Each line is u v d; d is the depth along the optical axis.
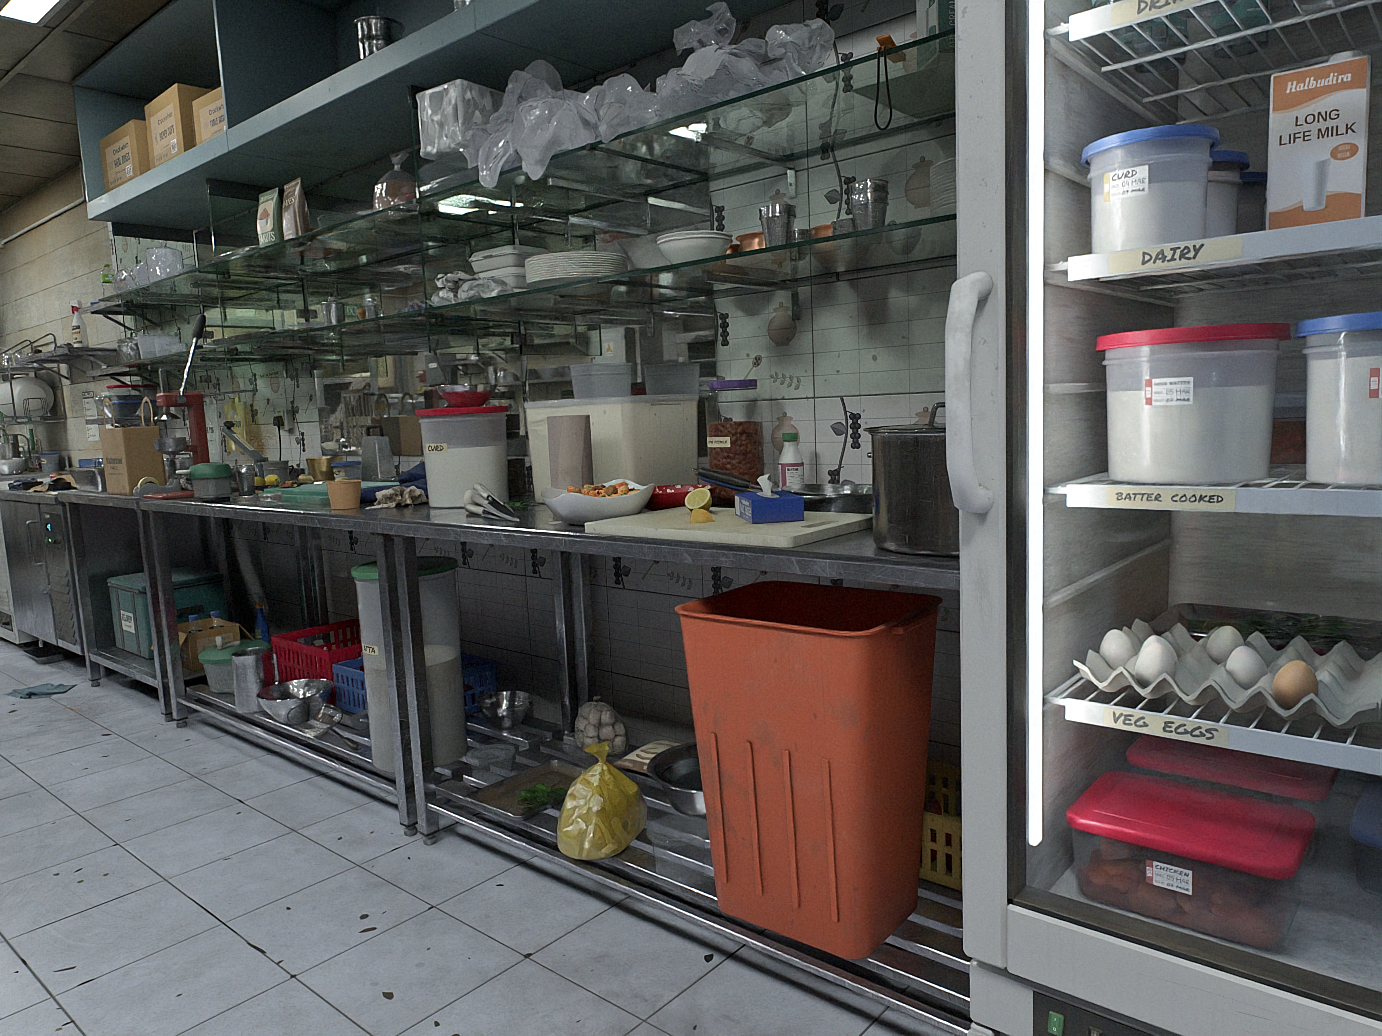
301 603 4.006
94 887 2.317
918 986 1.580
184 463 4.243
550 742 2.791
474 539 2.115
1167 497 1.031
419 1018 1.754
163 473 3.652
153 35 3.548
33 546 4.453
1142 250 1.017
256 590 4.462
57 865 2.445
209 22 3.456
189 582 4.018
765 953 1.912
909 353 2.112
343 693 3.167
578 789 2.086
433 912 2.128
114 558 4.279
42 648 4.809
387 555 2.420
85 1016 1.806
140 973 1.941
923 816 1.868
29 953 2.034
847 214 2.170
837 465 2.271
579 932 2.020
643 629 2.779
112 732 3.515
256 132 3.036
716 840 1.781
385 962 1.940
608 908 2.114
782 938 1.963
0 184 5.624
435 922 2.086
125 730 3.527
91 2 3.297
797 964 1.683
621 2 2.153
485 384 2.523
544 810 2.302
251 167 3.385
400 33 2.845
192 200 3.834
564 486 2.200
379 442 3.345
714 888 1.904
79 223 5.388
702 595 2.611
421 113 2.465
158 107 3.680
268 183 3.619
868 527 1.765
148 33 3.528
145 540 3.507
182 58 3.780
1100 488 1.077
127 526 4.313
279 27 3.276
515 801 2.369
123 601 4.038
